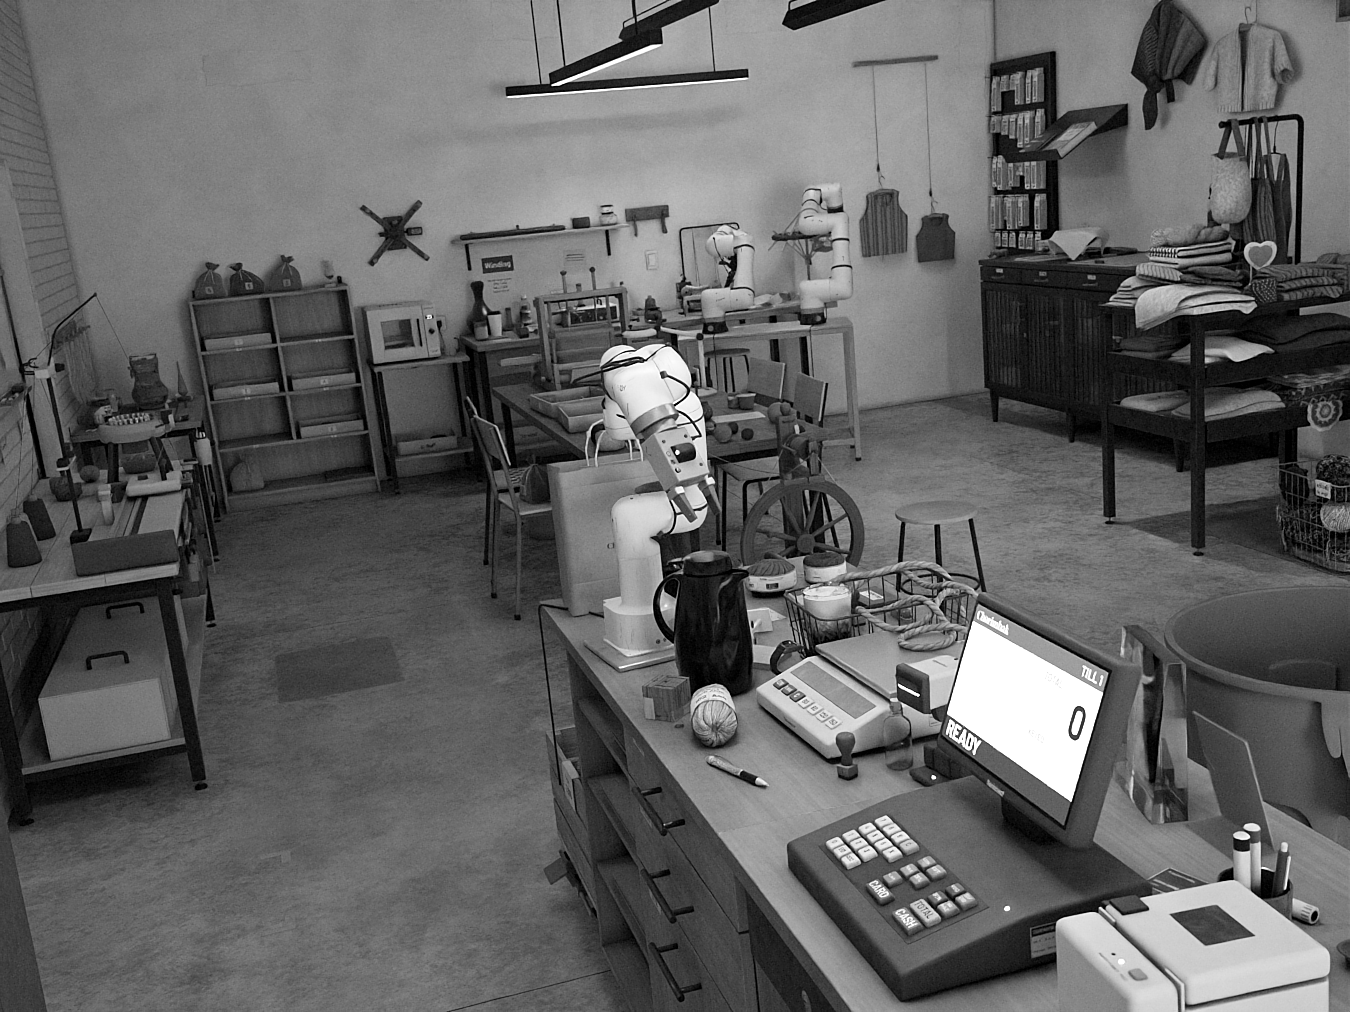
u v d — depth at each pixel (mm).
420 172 8834
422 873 3814
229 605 6578
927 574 5484
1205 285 5794
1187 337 6253
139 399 7649
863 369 9973
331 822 4181
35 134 7840
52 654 5629
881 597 2772
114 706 4397
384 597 6467
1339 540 5521
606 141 9128
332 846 4026
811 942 1612
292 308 8768
